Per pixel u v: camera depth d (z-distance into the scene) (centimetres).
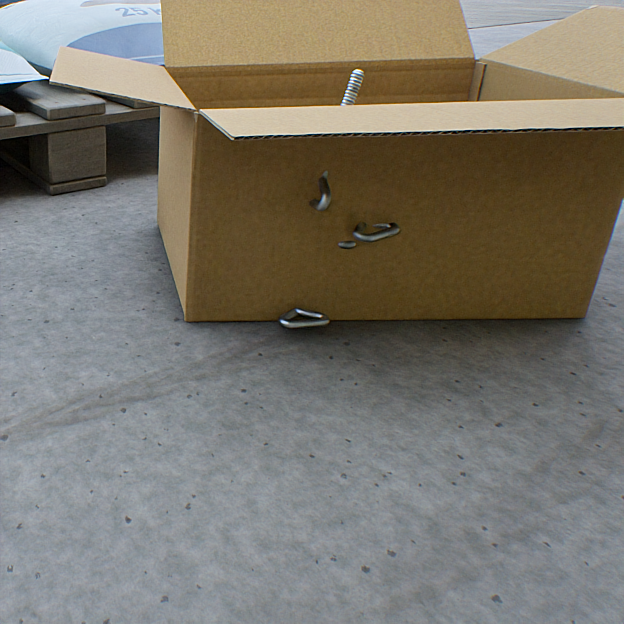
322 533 40.1
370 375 54.8
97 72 64.4
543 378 53.8
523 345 58.4
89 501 42.8
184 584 37.0
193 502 42.5
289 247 59.9
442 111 50.3
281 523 40.8
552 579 36.7
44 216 91.4
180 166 64.4
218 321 63.5
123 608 35.8
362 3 81.2
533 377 54.0
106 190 101.1
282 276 61.1
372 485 43.5
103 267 75.5
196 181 57.7
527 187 57.2
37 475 45.1
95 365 57.1
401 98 79.9
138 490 43.6
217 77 79.4
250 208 58.5
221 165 57.0
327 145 56.1
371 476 44.3
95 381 55.0
